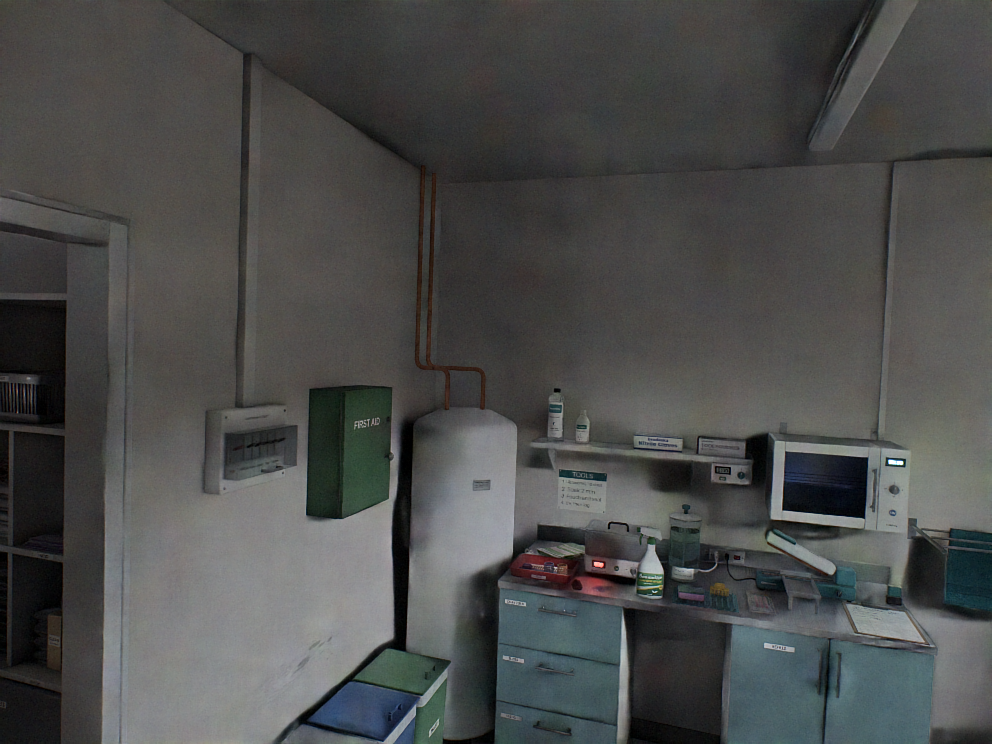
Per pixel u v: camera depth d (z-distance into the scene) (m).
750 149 2.652
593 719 2.559
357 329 2.644
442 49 1.868
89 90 1.477
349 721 2.295
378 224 2.769
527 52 1.867
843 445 2.554
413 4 1.629
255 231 1.984
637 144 2.641
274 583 2.204
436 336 3.409
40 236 1.478
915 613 2.755
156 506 1.713
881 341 2.772
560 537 3.220
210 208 1.846
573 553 3.012
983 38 1.694
